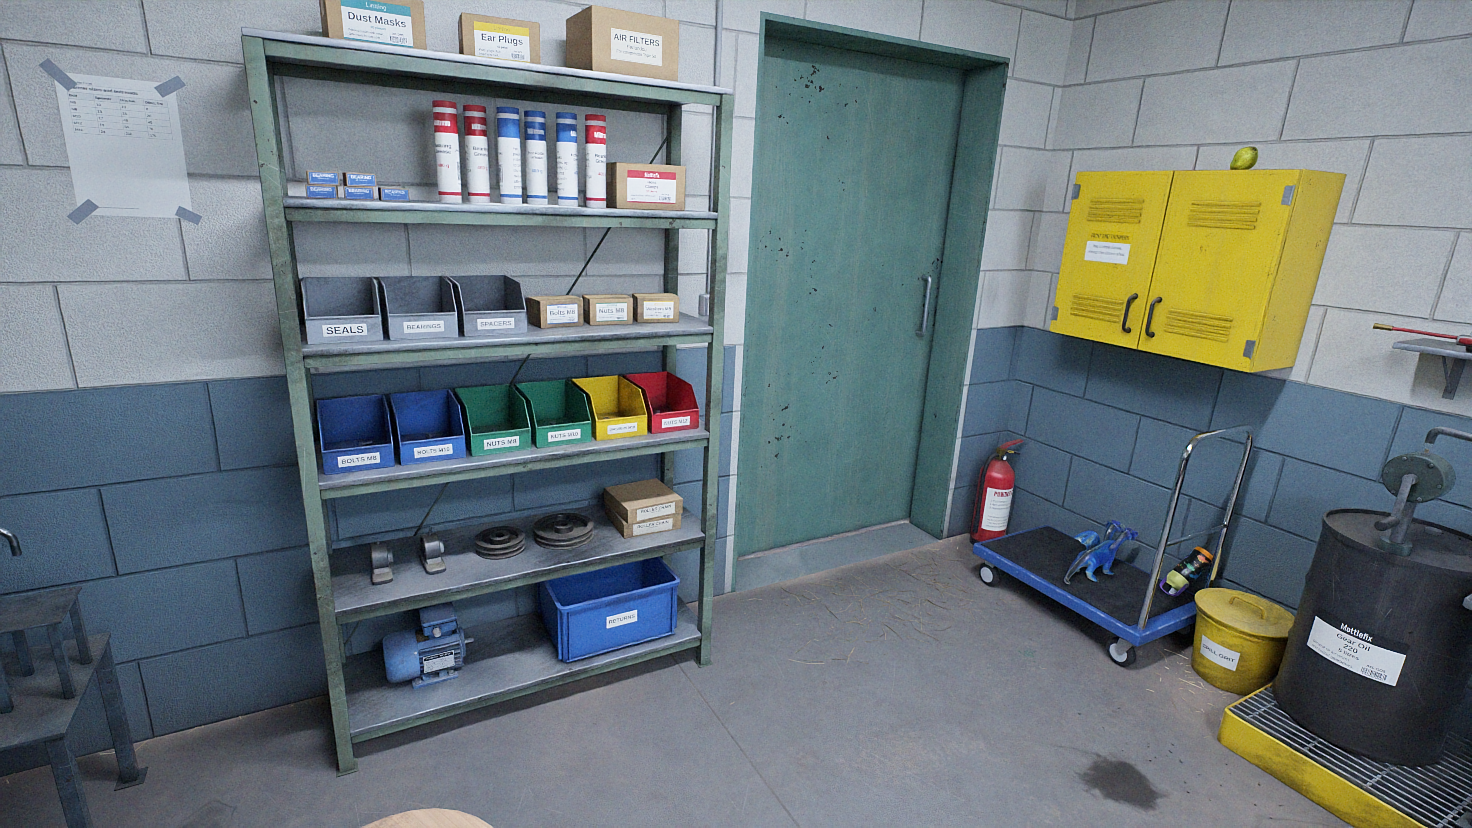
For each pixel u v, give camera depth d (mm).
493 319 1805
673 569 2665
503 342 1785
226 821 1730
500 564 2017
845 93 2728
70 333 1661
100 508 1777
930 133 2971
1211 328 2283
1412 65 2015
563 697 2204
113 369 1716
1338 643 1943
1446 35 1949
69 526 1757
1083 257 2646
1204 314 2291
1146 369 2764
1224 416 2535
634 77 1765
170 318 1743
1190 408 2635
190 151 1676
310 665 2124
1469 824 1722
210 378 1814
